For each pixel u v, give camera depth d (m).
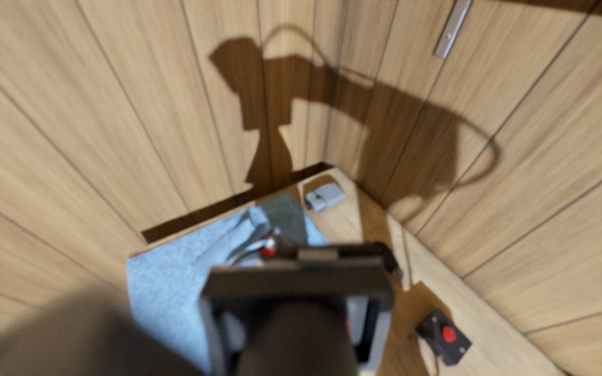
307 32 0.526
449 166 0.462
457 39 0.370
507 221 0.410
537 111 0.323
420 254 0.577
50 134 0.384
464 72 0.379
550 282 0.390
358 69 0.562
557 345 0.418
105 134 0.428
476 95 0.377
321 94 0.668
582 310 0.367
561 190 0.334
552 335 0.419
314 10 0.503
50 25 0.312
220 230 0.580
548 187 0.345
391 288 0.111
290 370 0.081
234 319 0.131
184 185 0.598
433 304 0.492
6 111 0.339
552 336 0.419
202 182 0.625
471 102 0.387
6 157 0.371
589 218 0.320
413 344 0.437
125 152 0.467
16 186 0.402
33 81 0.336
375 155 0.625
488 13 0.328
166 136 0.493
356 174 0.728
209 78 0.469
